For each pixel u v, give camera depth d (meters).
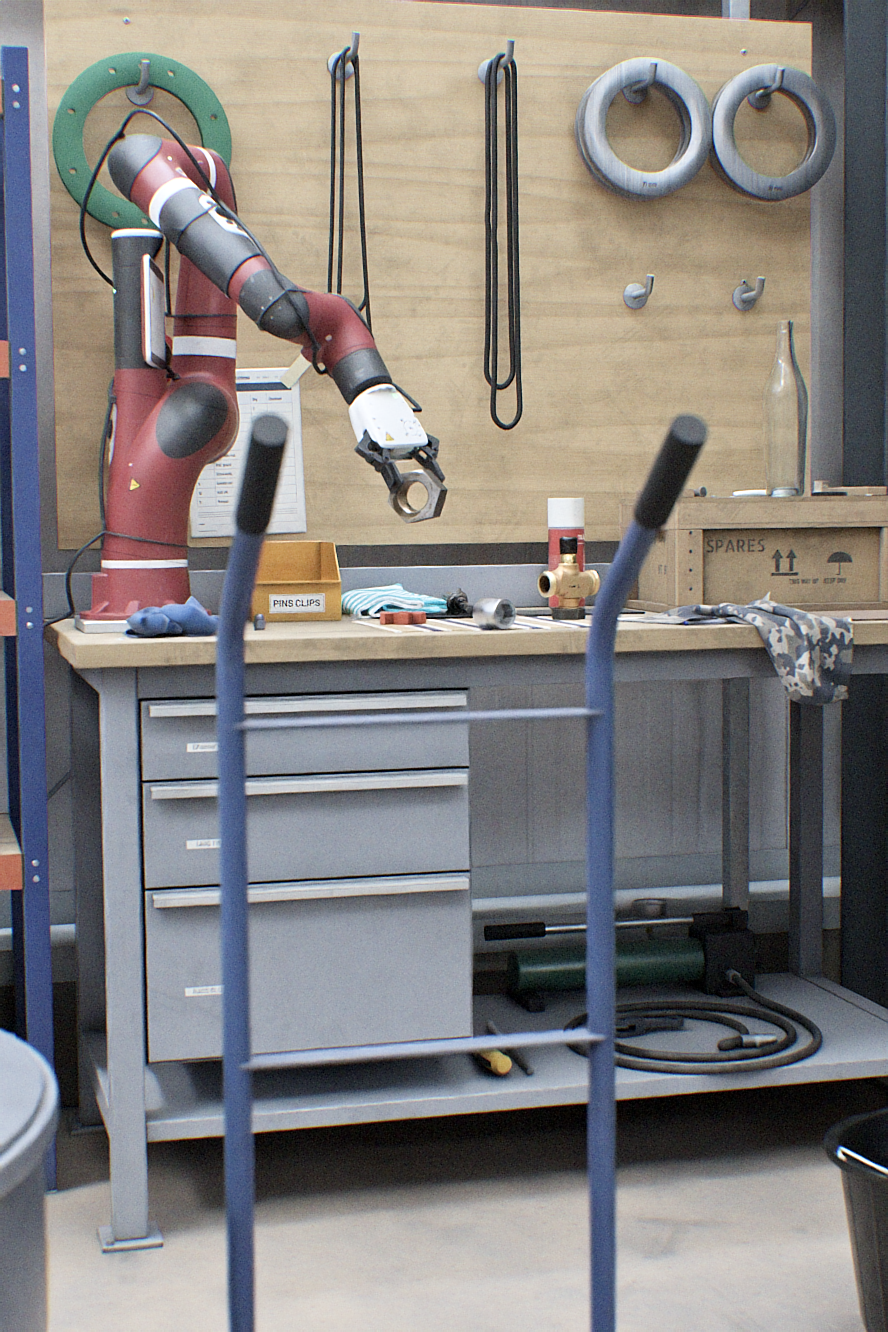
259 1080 3.215
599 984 1.852
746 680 3.922
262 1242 3.001
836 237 4.167
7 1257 1.534
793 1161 3.345
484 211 3.704
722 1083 3.233
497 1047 1.827
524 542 3.768
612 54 3.746
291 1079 3.219
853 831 4.030
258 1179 3.283
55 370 3.526
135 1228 2.994
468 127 3.685
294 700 2.990
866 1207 2.524
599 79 3.665
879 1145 2.711
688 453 1.617
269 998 3.022
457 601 3.439
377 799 3.043
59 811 3.841
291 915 3.021
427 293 3.687
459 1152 3.409
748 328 3.853
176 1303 2.774
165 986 2.980
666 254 3.800
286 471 3.642
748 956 3.754
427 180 3.673
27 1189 1.585
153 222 3.501
